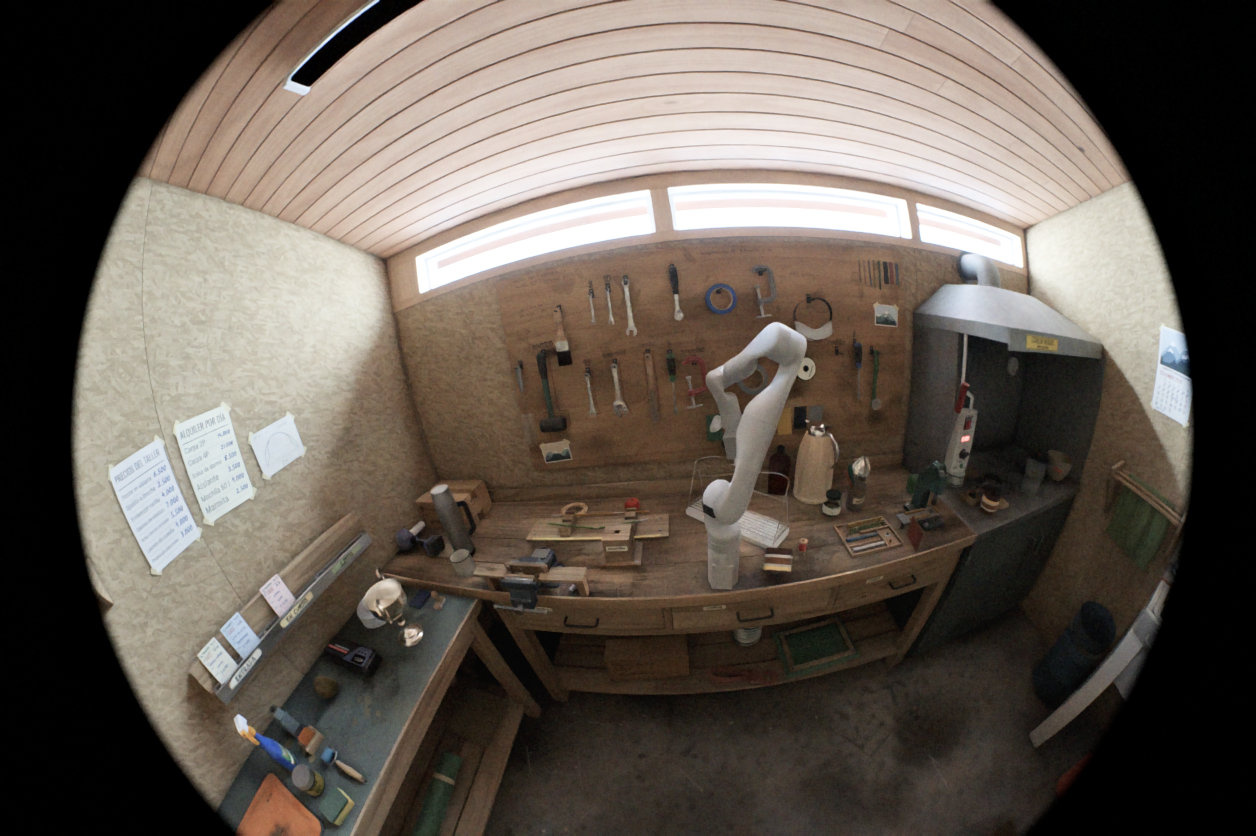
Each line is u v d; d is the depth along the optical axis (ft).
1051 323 1.705
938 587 2.876
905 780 1.730
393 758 1.369
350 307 3.336
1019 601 2.914
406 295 4.128
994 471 3.301
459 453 5.019
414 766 2.495
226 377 1.565
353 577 3.086
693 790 2.716
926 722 2.372
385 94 1.189
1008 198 1.867
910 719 2.571
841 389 3.993
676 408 4.176
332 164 1.620
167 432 0.858
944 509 3.051
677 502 4.579
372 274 3.672
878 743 2.488
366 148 1.676
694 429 4.421
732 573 2.863
